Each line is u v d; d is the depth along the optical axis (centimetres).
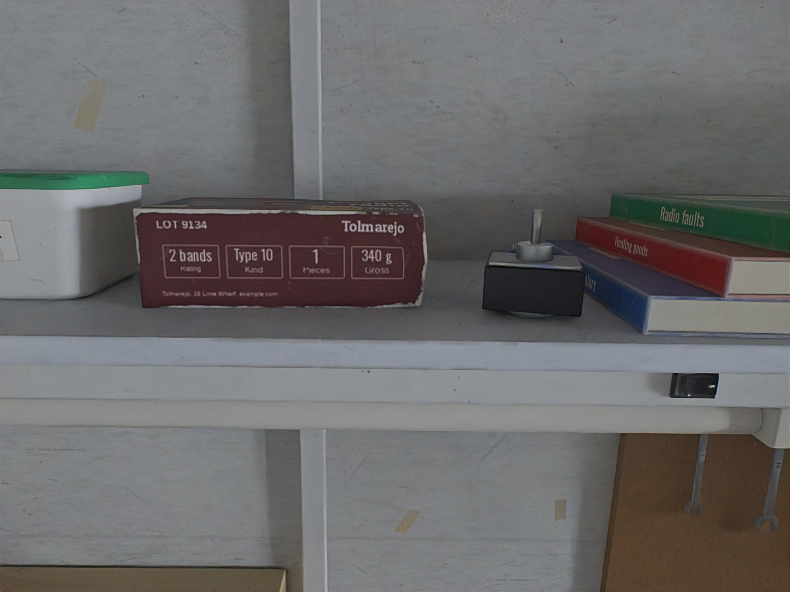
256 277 31.4
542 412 32.0
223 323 28.9
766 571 57.2
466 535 57.3
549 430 32.5
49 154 47.5
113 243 35.9
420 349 26.8
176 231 30.5
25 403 31.5
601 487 56.1
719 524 55.7
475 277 42.1
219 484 55.5
